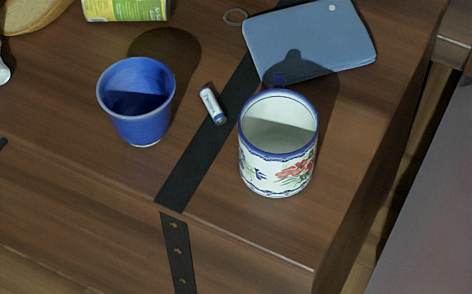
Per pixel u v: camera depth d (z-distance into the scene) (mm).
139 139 942
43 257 1335
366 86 1014
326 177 947
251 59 1037
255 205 929
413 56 1038
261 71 1010
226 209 927
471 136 986
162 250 1064
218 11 1081
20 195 1152
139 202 976
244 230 913
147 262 1126
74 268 1304
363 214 1171
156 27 1068
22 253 1431
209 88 999
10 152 1042
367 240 1435
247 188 941
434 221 927
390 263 924
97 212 1065
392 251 937
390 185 1430
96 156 966
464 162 966
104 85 925
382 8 1080
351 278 1398
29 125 990
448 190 948
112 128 987
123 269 1196
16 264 1420
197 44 1053
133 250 1114
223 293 1084
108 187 962
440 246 907
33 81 1025
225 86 1015
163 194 937
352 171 951
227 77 1024
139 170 955
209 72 1029
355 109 997
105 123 990
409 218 955
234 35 1060
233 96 1007
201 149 968
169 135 980
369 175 1042
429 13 1075
